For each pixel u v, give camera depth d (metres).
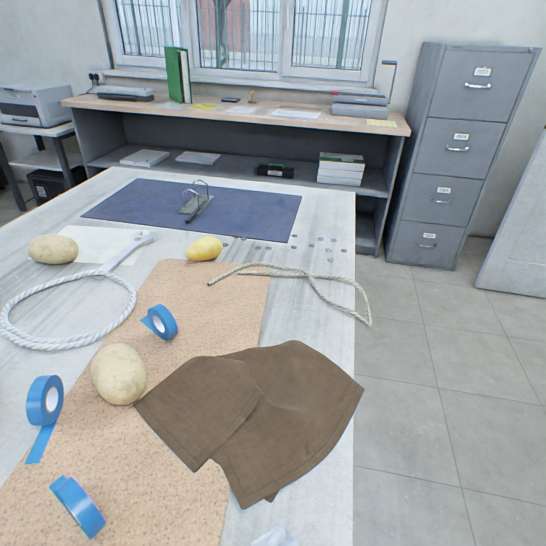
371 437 1.445
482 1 2.158
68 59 2.778
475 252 2.736
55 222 0.949
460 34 2.258
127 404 0.502
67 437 0.459
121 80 2.791
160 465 0.434
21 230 0.906
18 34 2.747
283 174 2.519
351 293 0.747
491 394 1.645
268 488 0.420
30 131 2.523
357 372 1.721
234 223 0.981
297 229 0.974
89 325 0.636
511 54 1.784
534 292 2.266
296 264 0.830
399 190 2.412
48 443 0.451
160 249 0.859
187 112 2.229
